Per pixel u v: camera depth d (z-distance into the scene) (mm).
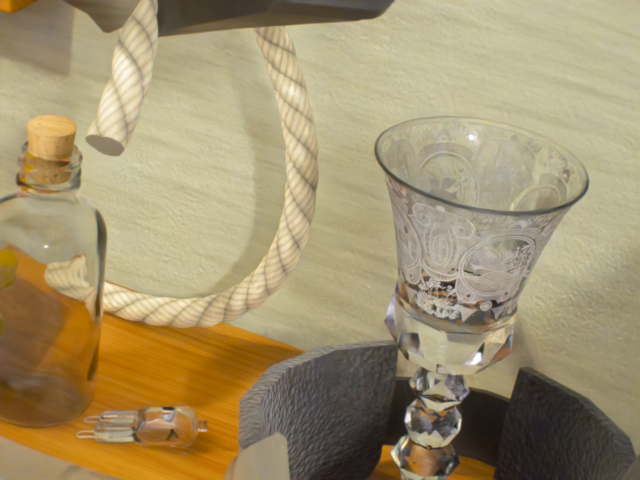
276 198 646
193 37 635
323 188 637
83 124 669
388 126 616
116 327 656
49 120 564
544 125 592
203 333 660
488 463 588
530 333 624
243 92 635
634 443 623
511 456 571
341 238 641
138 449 591
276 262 605
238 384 633
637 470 375
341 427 570
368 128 620
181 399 620
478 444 588
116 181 673
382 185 626
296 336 665
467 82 598
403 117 613
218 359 646
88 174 677
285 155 638
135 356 640
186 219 666
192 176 658
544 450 561
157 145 659
